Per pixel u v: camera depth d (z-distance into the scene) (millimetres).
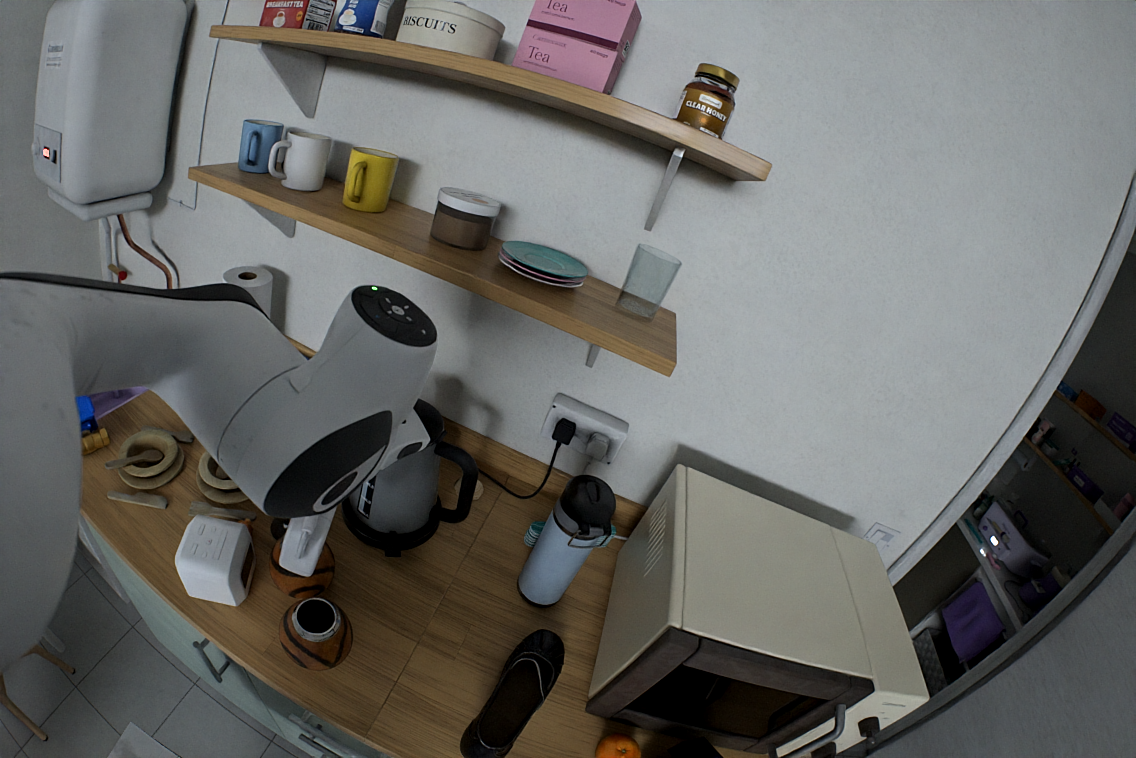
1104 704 443
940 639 1524
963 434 682
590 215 709
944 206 550
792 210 628
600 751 470
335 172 774
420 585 647
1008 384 619
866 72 506
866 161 564
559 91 445
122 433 599
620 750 469
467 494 672
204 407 219
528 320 809
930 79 475
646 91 608
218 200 865
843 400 725
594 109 446
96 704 626
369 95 698
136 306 170
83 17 405
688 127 432
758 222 649
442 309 840
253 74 718
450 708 493
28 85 541
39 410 66
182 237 941
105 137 604
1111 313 1262
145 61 601
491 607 659
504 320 820
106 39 476
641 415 833
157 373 210
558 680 582
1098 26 287
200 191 868
